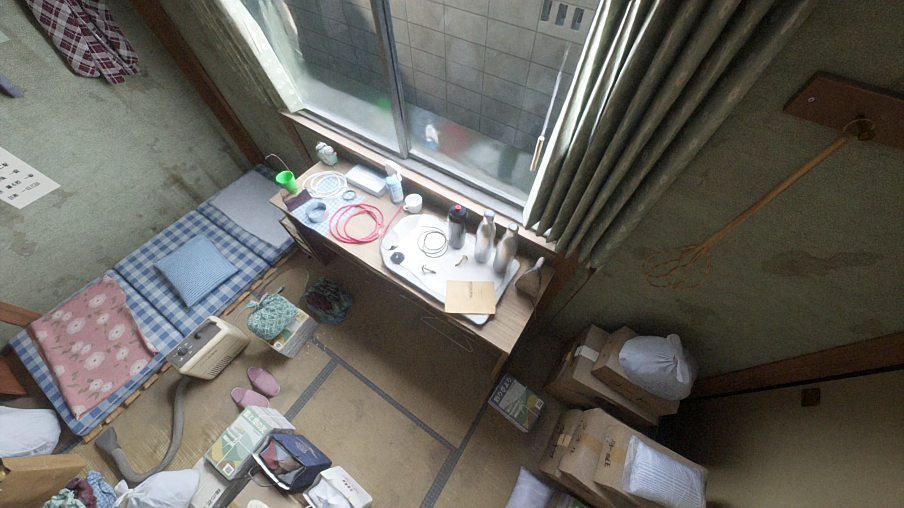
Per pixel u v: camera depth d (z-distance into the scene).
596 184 0.854
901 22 0.450
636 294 1.236
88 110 1.706
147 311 1.934
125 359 1.774
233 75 1.819
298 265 2.230
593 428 1.273
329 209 1.564
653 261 1.061
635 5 0.513
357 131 1.564
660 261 1.044
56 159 1.691
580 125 0.760
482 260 1.340
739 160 0.699
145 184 2.089
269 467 1.331
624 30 0.545
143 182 2.075
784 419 1.055
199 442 1.647
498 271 1.319
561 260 1.331
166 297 1.986
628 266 1.147
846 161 0.597
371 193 1.613
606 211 0.958
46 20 1.393
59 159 1.700
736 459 1.148
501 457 1.629
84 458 1.601
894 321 0.760
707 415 1.410
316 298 1.936
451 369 1.862
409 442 1.660
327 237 1.474
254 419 1.483
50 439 1.576
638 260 1.097
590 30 0.590
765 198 0.666
